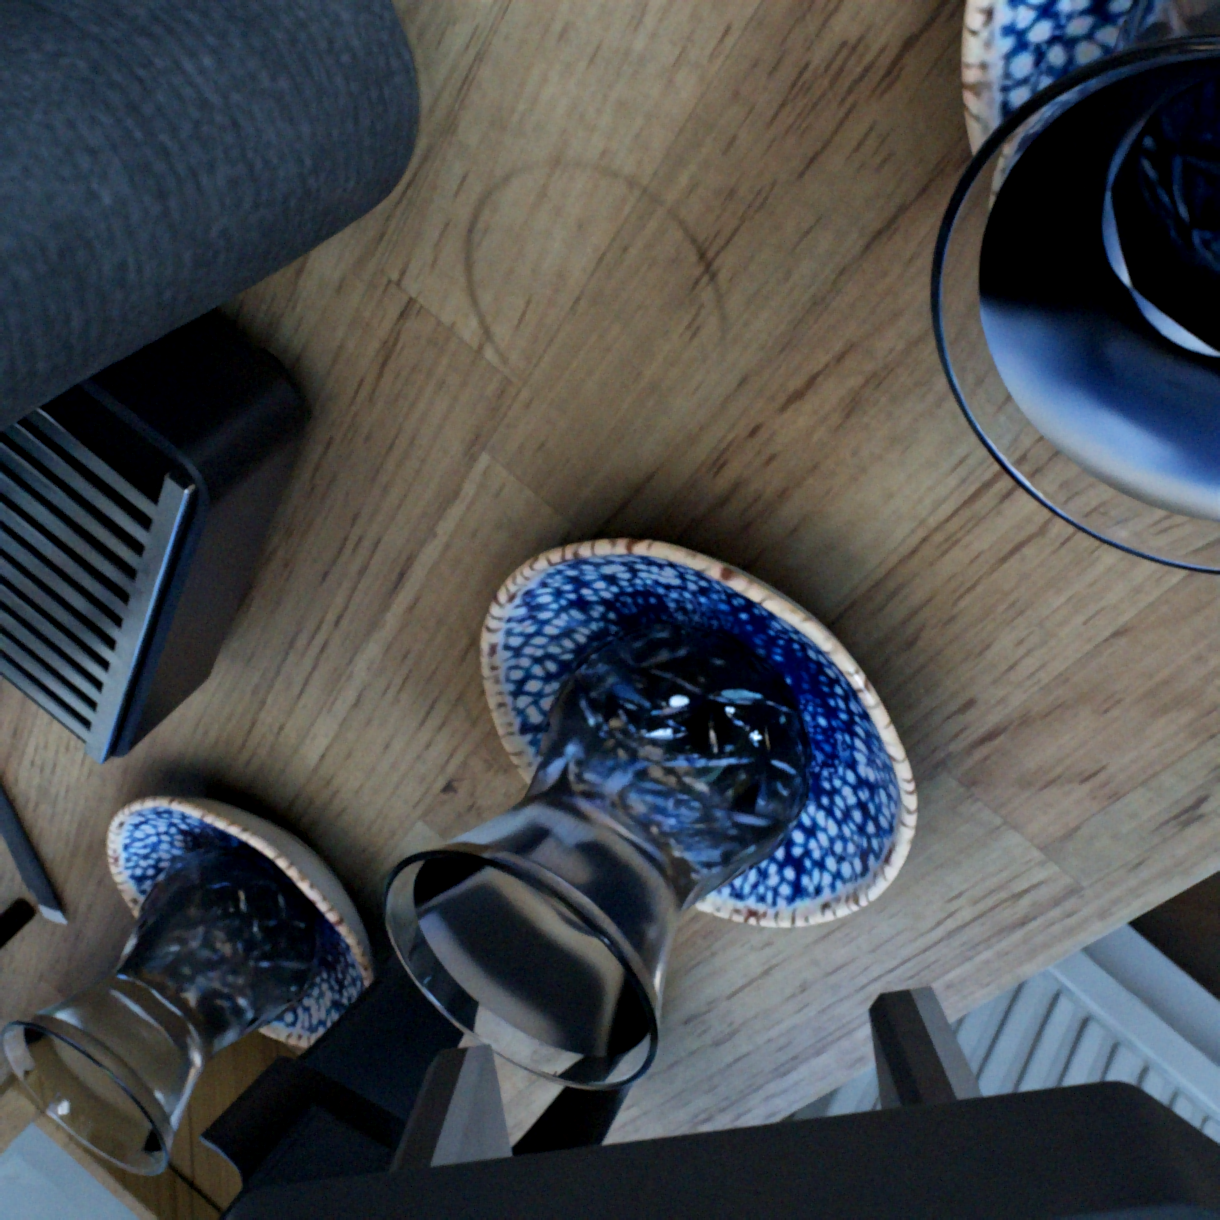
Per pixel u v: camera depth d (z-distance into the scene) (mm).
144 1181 586
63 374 289
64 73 280
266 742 516
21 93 275
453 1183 168
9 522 416
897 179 297
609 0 306
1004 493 324
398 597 440
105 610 421
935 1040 211
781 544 361
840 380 329
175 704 474
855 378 327
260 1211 168
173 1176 591
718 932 454
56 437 384
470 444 393
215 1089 613
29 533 415
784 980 451
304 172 316
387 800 500
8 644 453
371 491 421
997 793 371
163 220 290
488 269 359
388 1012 504
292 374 411
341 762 501
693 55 304
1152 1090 1445
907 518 340
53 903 659
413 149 347
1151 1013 1489
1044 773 361
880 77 288
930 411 322
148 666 430
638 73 312
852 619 363
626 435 366
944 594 346
